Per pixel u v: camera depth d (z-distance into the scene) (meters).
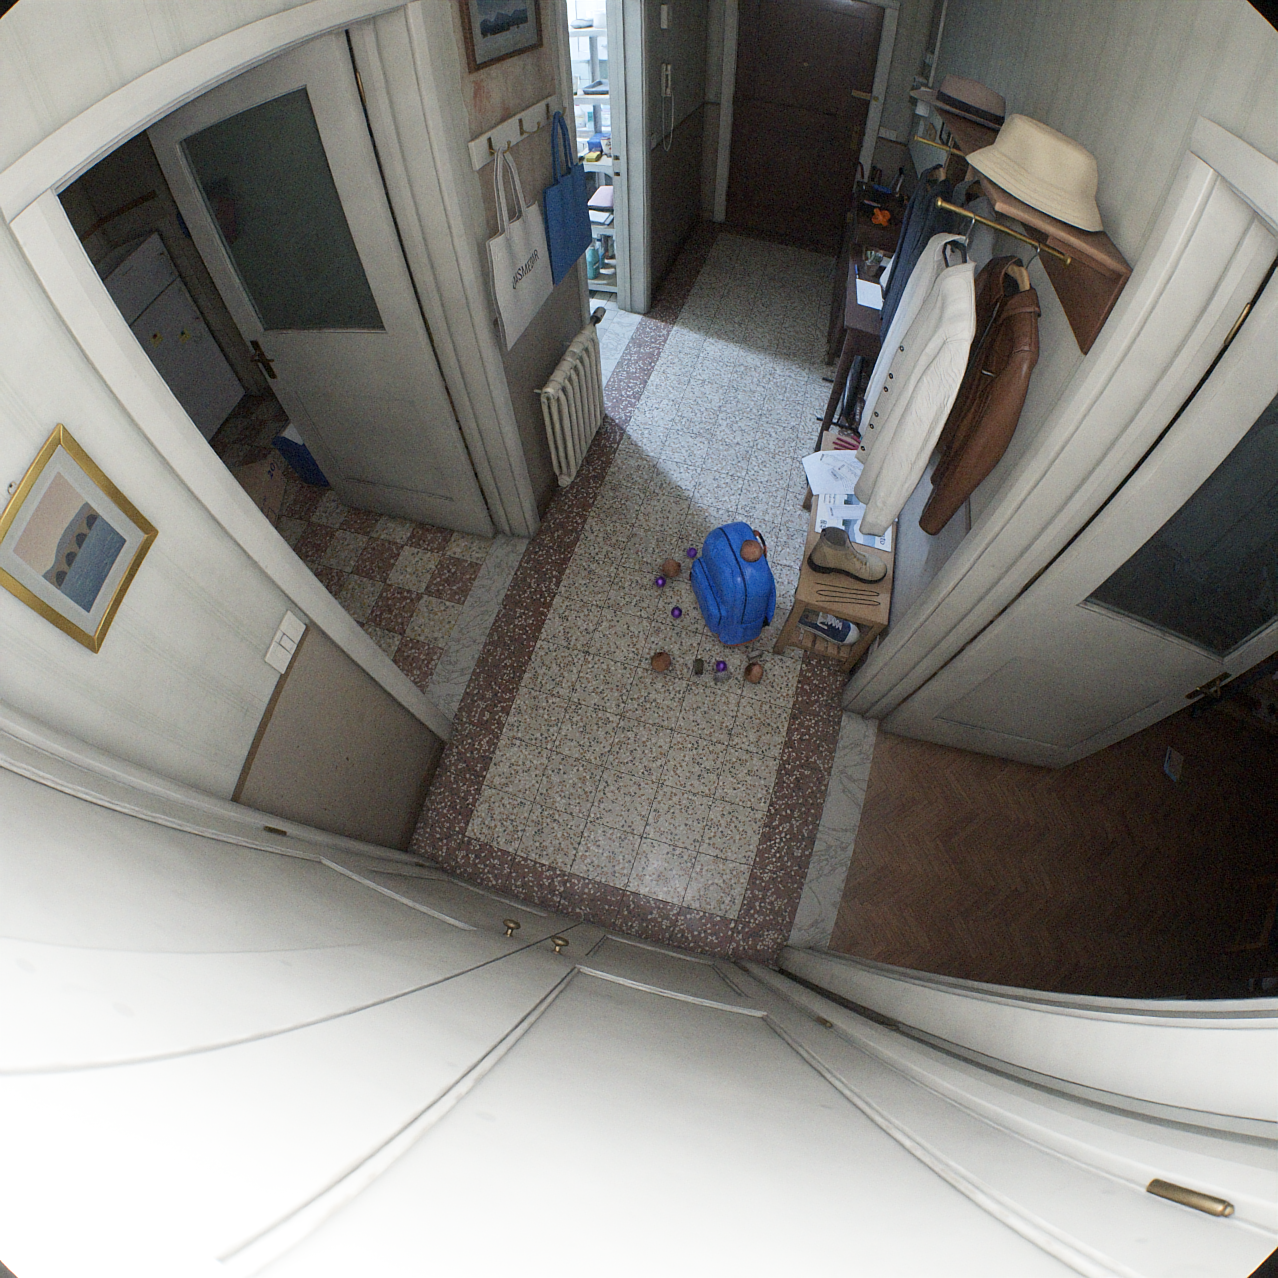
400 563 2.495
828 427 2.533
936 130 1.829
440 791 2.095
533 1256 0.129
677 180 2.889
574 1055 0.439
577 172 1.574
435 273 1.331
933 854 1.951
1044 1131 0.249
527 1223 0.155
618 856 1.999
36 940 0.150
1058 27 0.469
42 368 0.396
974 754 2.100
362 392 1.808
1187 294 0.444
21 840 0.230
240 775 1.054
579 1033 0.520
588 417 2.357
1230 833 1.802
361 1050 0.266
